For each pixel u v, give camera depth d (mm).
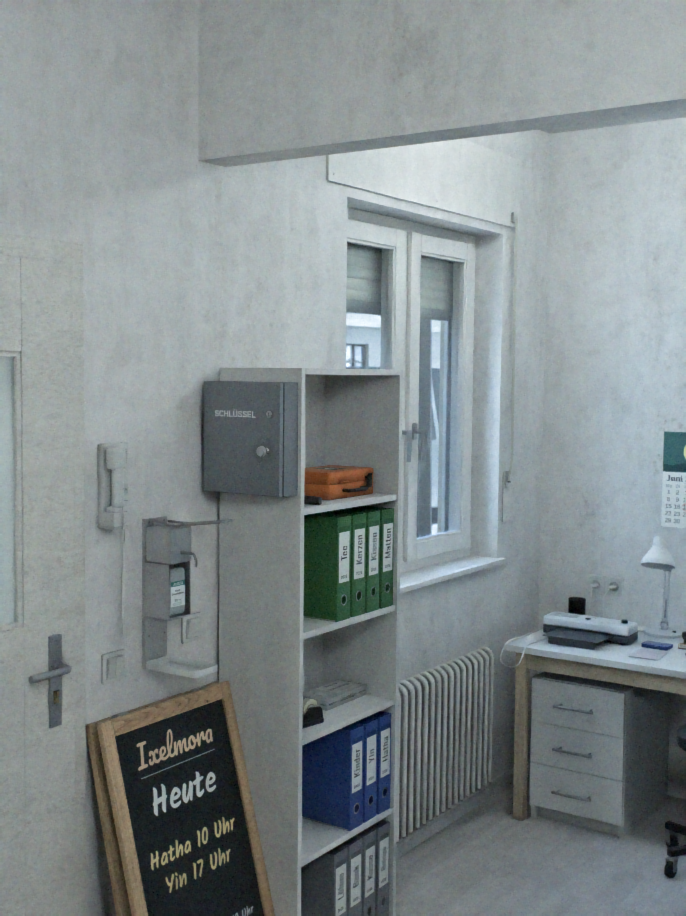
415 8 2876
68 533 2910
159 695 3267
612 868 4333
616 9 2590
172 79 3193
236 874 3289
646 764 4793
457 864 4351
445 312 4838
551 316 5300
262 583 3343
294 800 3318
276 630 3323
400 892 4111
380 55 2939
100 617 3061
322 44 3037
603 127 5117
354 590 3525
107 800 3022
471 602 4839
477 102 2793
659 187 4990
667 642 4806
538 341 5270
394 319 4440
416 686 4263
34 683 2842
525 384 5177
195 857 3175
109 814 3019
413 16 2880
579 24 2640
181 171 3240
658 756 4918
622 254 5097
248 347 3524
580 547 5279
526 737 4773
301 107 3085
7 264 2713
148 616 3184
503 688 5135
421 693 4269
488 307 4980
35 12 2789
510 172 4923
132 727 3080
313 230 3776
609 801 4600
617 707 4560
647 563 4796
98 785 3013
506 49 2744
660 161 4982
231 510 3394
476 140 4681
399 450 3685
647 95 2560
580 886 4178
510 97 2744
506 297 4976
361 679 3809
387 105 2935
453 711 4486
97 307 2999
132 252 3095
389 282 4431
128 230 3079
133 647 3170
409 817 4252
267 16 3133
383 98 2941
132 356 3113
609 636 4744
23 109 2772
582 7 2634
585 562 5269
